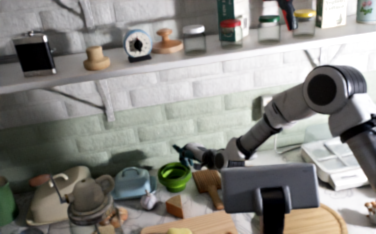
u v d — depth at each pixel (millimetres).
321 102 699
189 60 939
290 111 777
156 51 1014
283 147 1395
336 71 679
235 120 1318
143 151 1312
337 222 986
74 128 1231
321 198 1107
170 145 1320
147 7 1097
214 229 1008
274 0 1088
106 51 1104
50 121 1208
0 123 1184
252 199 541
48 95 1167
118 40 1126
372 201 994
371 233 961
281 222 535
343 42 987
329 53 1262
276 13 1170
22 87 900
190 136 1319
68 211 870
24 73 936
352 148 678
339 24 1093
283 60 1247
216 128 1320
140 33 936
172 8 1110
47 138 1230
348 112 667
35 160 1261
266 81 1270
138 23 1116
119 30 1114
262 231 553
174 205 1083
